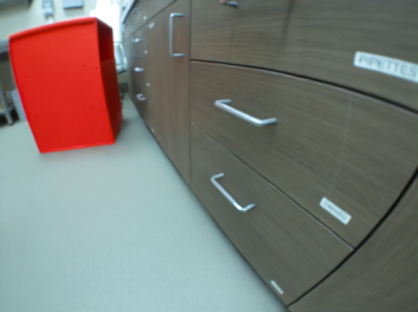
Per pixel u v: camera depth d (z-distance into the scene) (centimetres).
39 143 88.5
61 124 88.9
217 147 38.0
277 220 26.6
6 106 122.2
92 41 74.3
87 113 91.8
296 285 24.9
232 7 23.3
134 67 109.4
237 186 34.7
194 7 32.0
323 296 20.0
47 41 65.1
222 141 35.7
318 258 20.4
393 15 8.4
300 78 18.1
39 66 69.3
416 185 9.9
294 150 21.3
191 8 33.1
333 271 19.4
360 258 15.0
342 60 13.5
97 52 78.0
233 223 39.7
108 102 97.0
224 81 30.3
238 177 33.7
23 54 62.4
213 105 35.4
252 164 29.2
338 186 16.8
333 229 18.0
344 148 15.6
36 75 70.8
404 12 7.5
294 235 23.9
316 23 14.3
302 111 19.0
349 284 16.2
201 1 29.4
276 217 26.7
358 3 10.3
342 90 14.4
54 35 65.2
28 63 65.9
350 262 16.2
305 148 19.8
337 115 15.5
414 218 10.1
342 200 16.6
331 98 15.6
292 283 25.7
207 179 46.4
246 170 31.0
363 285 14.5
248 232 34.9
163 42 52.0
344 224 16.7
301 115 19.2
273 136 23.9
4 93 128.3
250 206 30.3
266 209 28.5
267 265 31.3
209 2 27.5
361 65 12.1
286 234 25.3
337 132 15.9
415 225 10.0
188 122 48.4
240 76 26.5
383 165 12.4
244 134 29.2
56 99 81.3
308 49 16.1
